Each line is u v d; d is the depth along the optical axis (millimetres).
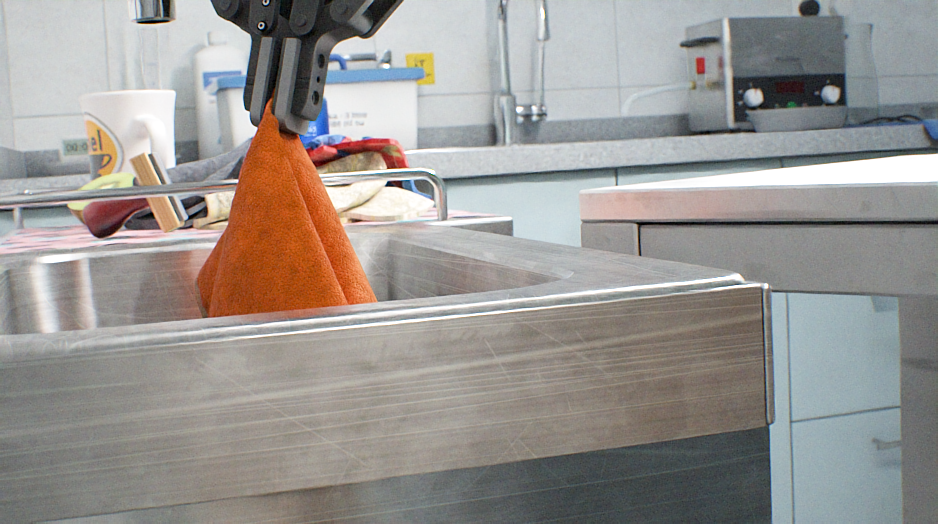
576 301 364
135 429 330
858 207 503
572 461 368
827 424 1978
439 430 354
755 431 385
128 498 331
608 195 589
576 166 1797
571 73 2427
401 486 354
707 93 2279
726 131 2512
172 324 359
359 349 346
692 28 2314
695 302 374
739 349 379
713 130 2504
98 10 2170
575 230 1832
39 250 799
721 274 387
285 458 342
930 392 897
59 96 2162
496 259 530
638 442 372
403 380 350
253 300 492
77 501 327
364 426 348
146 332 333
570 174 1824
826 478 1985
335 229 509
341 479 347
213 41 2134
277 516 345
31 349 323
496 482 362
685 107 2501
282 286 486
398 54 2328
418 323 350
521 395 360
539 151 1779
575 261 477
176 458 334
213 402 335
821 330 1963
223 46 2134
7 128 2015
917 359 902
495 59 2381
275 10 509
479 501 361
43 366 322
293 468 343
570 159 1794
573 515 370
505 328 357
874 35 2614
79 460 326
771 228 534
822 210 515
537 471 365
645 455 375
